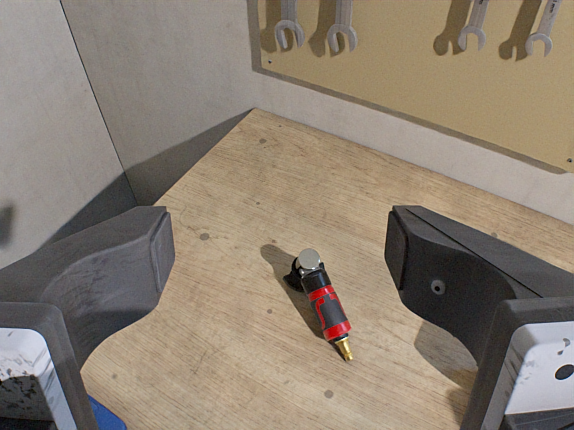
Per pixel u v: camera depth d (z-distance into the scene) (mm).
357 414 494
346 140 802
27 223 1129
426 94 646
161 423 488
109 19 921
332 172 749
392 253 123
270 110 864
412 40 599
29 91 990
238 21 752
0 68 901
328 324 529
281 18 661
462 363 531
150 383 519
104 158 1294
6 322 56
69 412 61
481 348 96
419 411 495
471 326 100
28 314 57
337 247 648
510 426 57
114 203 1407
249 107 889
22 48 929
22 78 960
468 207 696
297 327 567
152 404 502
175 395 509
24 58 944
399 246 116
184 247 651
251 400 506
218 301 592
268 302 591
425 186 727
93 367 530
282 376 525
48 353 56
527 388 57
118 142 1280
